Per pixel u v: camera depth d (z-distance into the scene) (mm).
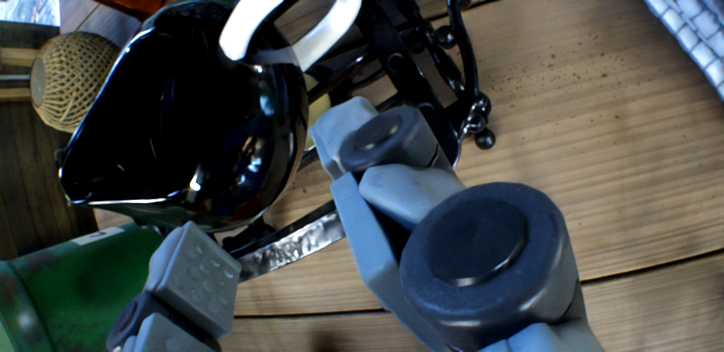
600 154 144
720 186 123
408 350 201
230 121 82
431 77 166
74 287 154
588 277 156
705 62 110
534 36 145
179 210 93
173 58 121
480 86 159
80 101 195
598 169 146
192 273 62
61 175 93
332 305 214
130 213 96
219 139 83
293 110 92
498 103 158
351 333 213
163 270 59
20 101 1270
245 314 245
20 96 1229
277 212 214
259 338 244
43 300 136
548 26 142
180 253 63
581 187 150
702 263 131
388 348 205
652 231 140
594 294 156
